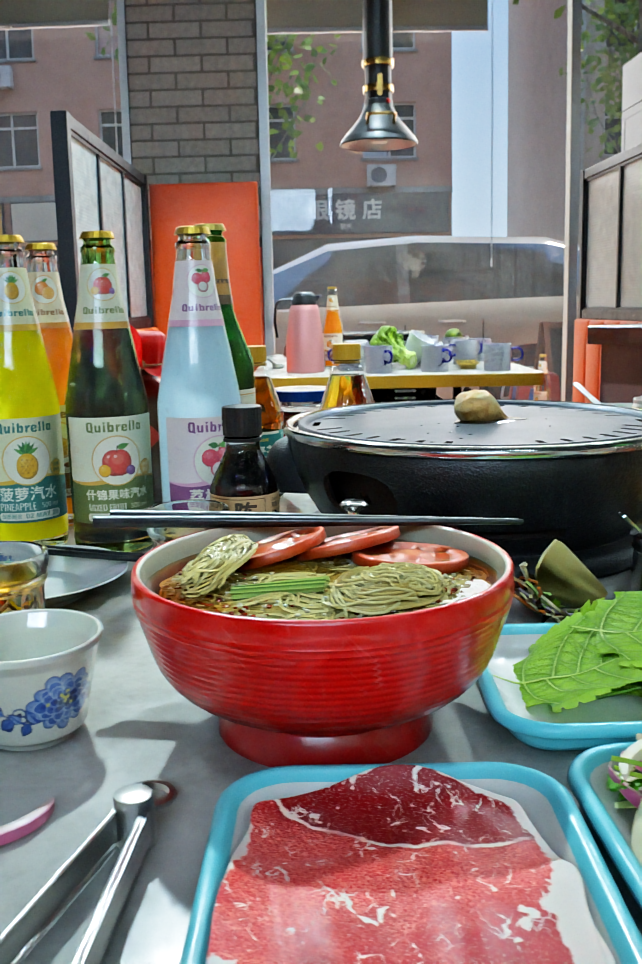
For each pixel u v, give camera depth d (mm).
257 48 4096
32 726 430
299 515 522
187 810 384
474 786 371
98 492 776
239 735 435
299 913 290
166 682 520
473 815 357
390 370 2885
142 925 311
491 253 6453
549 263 6451
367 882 306
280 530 537
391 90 3444
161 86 4094
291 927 284
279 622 362
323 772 378
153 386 977
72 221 2669
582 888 297
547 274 6429
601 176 3831
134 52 4063
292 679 369
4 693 420
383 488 720
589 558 690
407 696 382
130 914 317
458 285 6394
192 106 4115
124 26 4067
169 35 4051
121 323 772
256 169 4174
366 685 372
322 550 472
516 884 303
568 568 592
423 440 704
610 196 3725
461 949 270
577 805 381
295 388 1178
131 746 443
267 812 361
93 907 321
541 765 416
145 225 3955
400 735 429
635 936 270
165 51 4064
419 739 437
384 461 676
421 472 663
